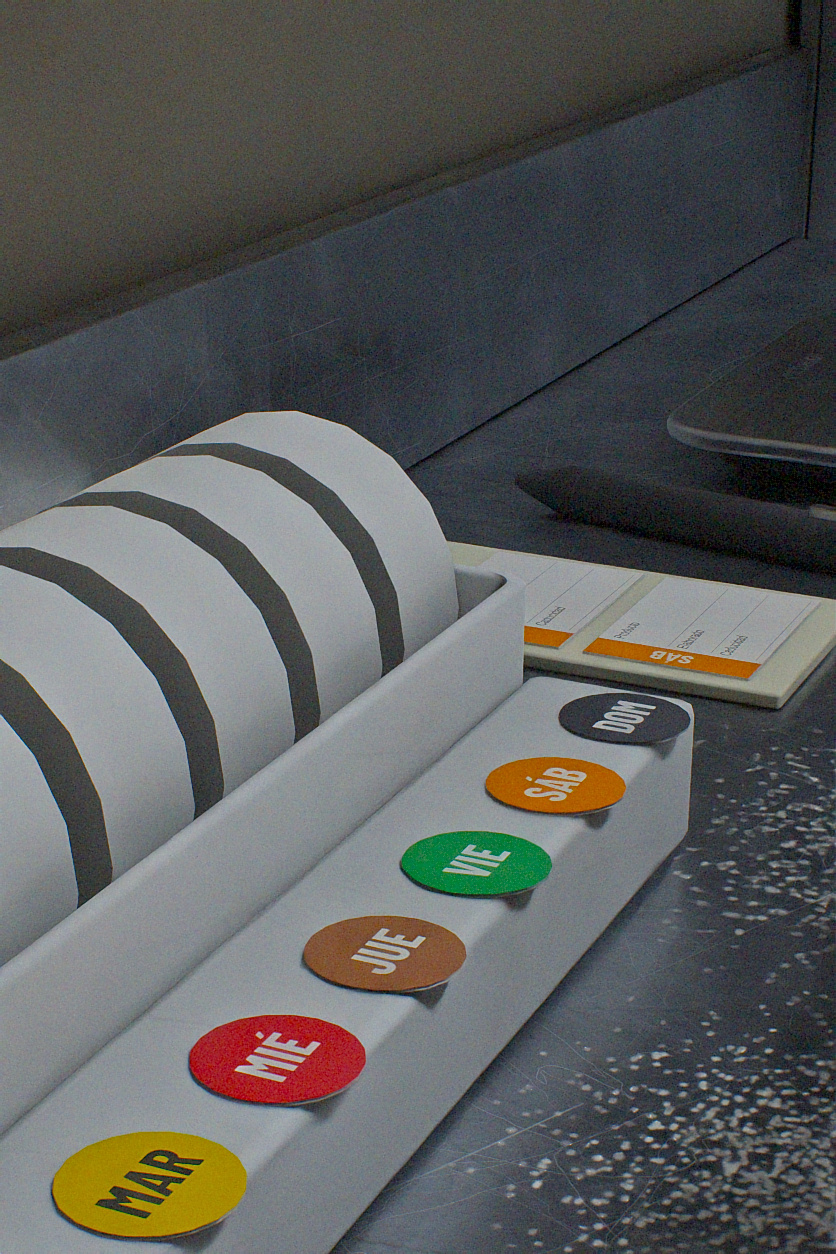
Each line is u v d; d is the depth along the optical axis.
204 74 0.634
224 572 0.438
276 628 0.451
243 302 0.633
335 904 0.407
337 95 0.704
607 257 0.874
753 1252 0.370
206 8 0.630
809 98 1.093
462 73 0.781
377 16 0.720
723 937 0.465
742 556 0.676
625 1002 0.441
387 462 0.499
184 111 0.628
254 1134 0.341
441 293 0.746
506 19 0.806
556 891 0.433
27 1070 0.347
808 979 0.450
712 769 0.539
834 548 0.657
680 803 0.495
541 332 0.827
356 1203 0.371
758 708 0.572
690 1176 0.389
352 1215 0.370
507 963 0.416
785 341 0.831
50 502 0.563
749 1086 0.415
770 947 0.461
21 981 0.342
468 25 0.780
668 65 0.957
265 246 0.651
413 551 0.490
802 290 0.990
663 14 0.943
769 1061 0.422
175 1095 0.350
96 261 0.600
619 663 0.587
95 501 0.458
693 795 0.526
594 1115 0.405
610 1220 0.377
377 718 0.440
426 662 0.457
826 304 0.967
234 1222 0.332
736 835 0.507
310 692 0.452
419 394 0.743
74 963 0.355
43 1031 0.350
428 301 0.738
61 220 0.583
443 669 0.465
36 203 0.573
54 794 0.390
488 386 0.792
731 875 0.490
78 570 0.420
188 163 0.633
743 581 0.656
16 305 0.571
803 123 1.073
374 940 0.394
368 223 0.693
